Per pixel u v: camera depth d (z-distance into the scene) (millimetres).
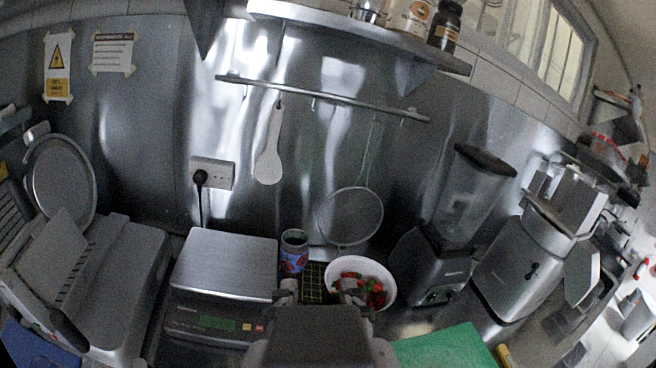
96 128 498
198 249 543
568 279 464
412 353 491
